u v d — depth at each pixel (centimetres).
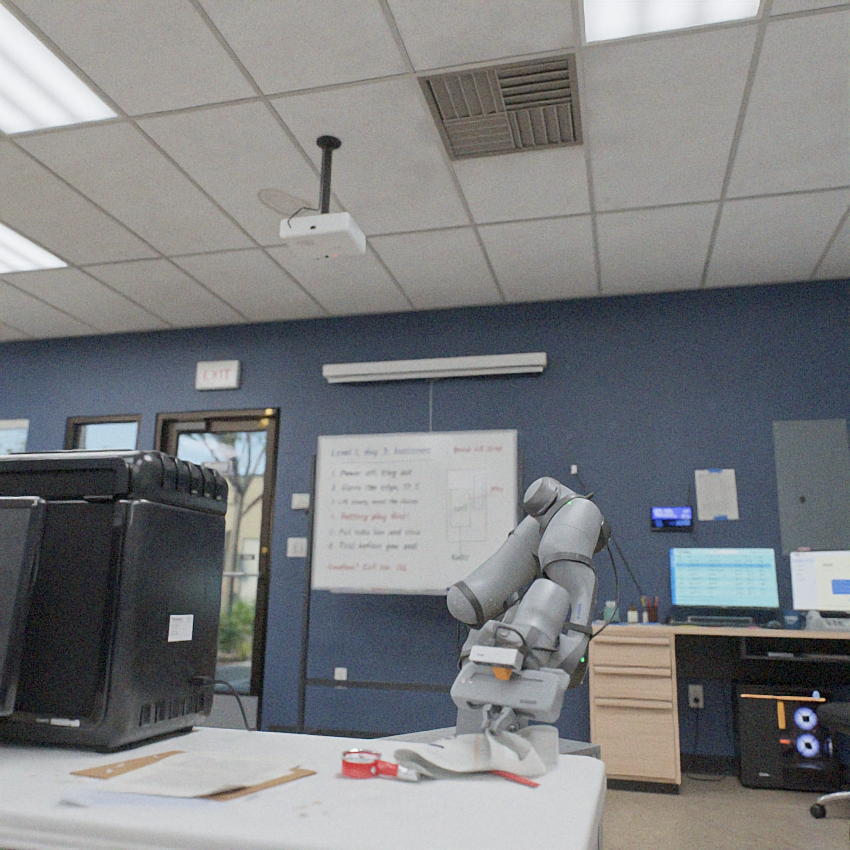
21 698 132.3
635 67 283.1
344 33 269.5
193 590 149.2
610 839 299.8
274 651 498.3
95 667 129.6
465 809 99.7
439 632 473.8
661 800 361.8
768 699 394.5
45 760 122.9
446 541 436.3
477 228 407.9
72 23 267.8
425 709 466.2
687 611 440.4
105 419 571.1
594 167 348.5
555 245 425.2
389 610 484.7
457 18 261.3
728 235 409.2
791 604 427.6
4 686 113.9
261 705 494.5
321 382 530.4
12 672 114.6
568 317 495.2
